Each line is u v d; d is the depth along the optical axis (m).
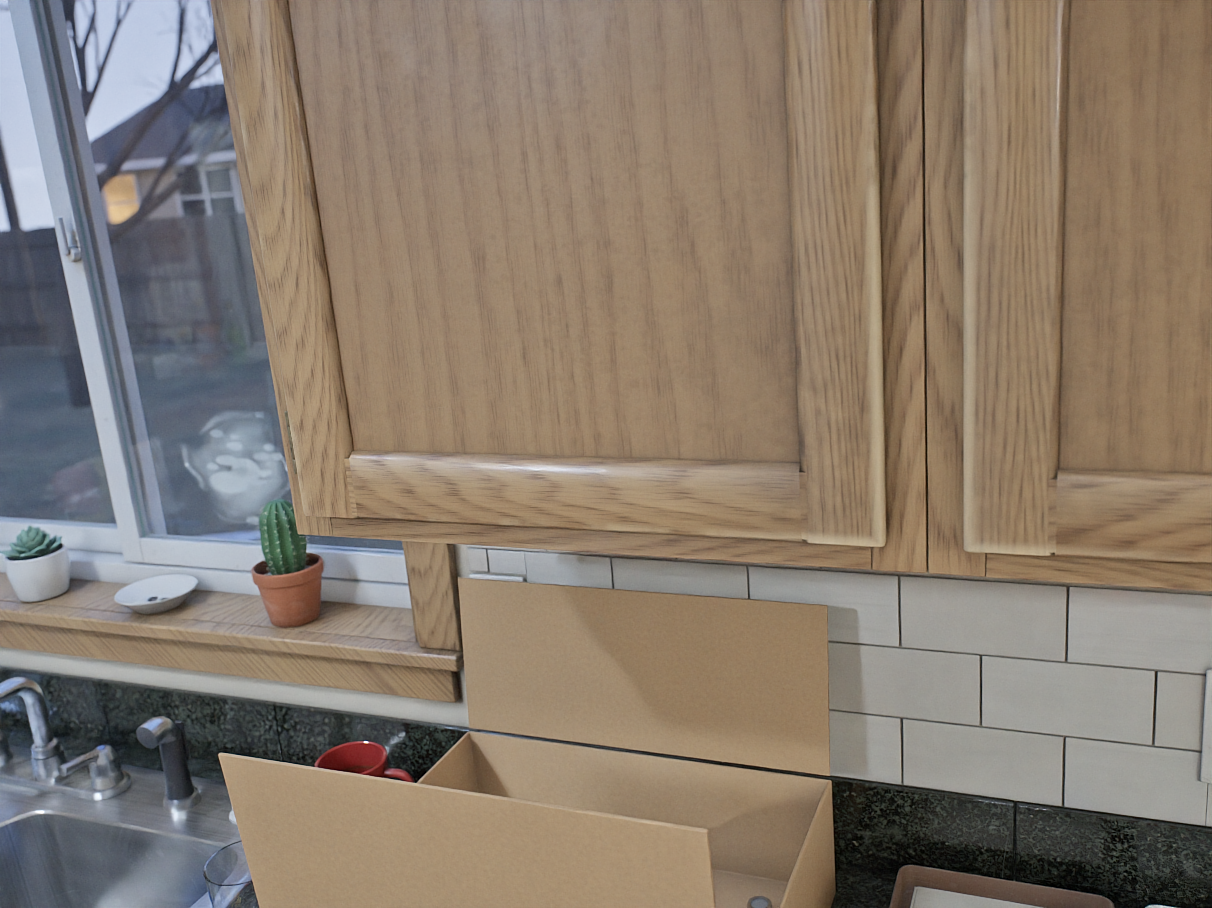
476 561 1.298
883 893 1.162
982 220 0.691
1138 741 1.065
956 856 1.162
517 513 0.877
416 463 0.900
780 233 0.747
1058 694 1.082
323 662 1.417
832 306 0.740
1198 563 0.717
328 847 0.906
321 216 0.880
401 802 0.856
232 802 0.931
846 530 0.778
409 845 0.870
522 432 0.864
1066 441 0.715
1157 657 1.038
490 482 0.878
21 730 1.687
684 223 0.770
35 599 1.615
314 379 0.916
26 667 1.661
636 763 1.217
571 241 0.806
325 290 0.892
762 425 0.789
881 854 1.194
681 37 0.737
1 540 1.796
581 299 0.815
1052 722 1.092
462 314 0.856
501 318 0.844
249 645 1.436
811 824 1.066
